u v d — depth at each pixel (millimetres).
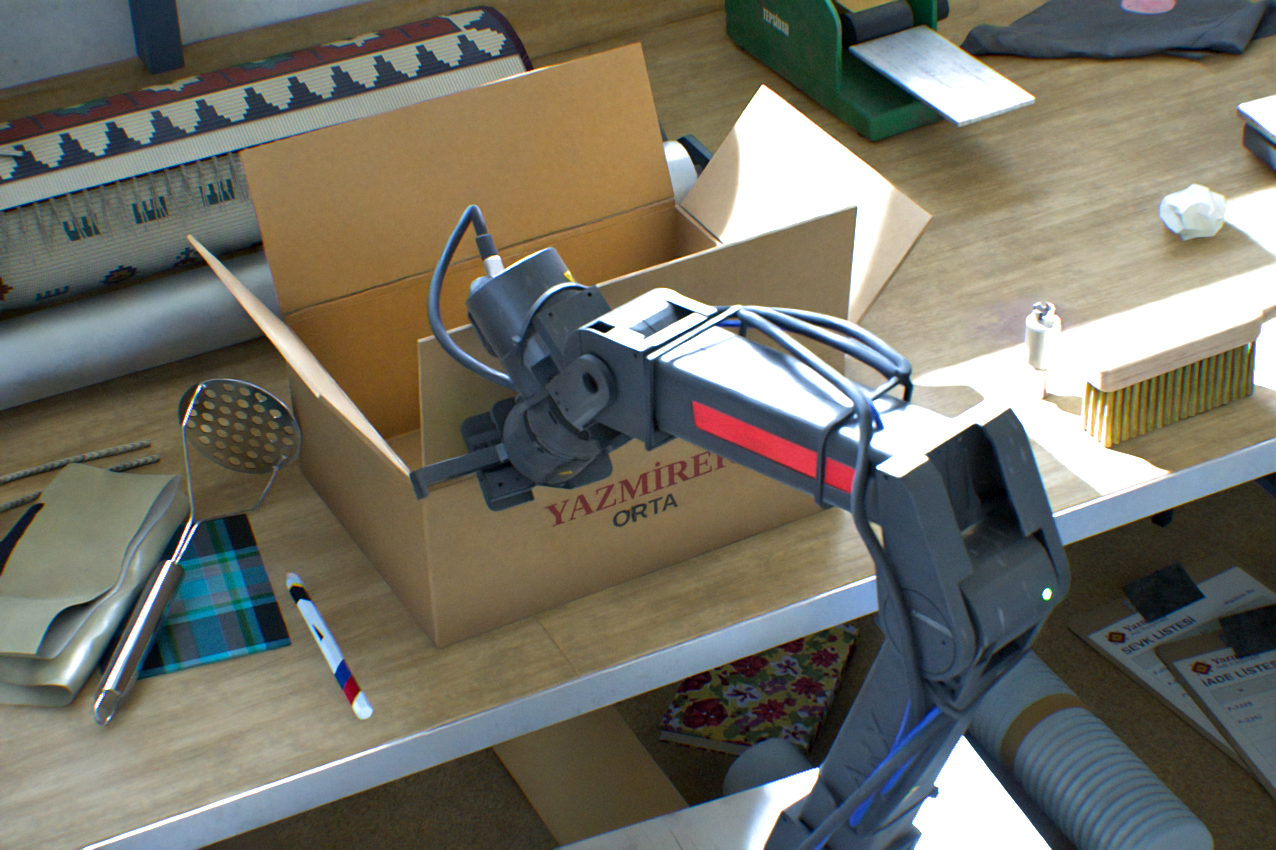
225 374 2100
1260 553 2977
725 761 2724
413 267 1949
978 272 2188
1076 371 2064
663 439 1500
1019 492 1370
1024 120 2397
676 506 1853
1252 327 1987
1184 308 2133
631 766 2548
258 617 1843
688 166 2200
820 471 1395
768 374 1440
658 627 1824
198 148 2031
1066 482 1946
